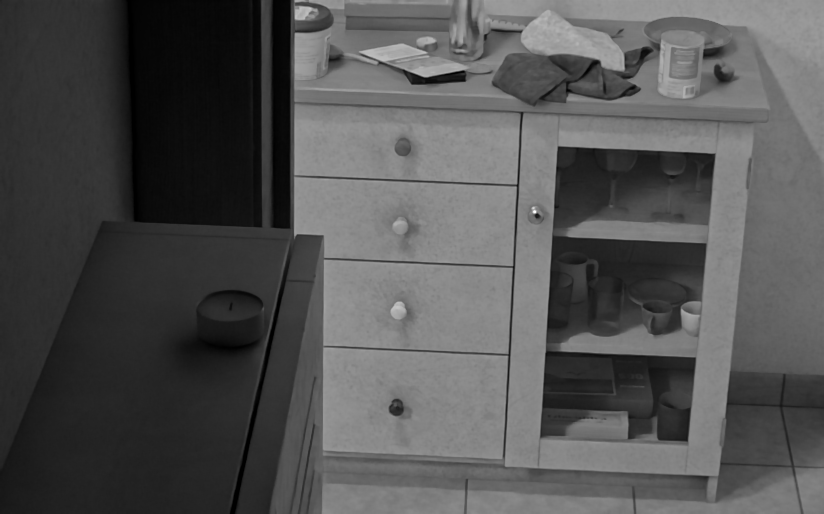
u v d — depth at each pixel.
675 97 3.817
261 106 1.440
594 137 3.856
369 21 4.084
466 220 3.941
